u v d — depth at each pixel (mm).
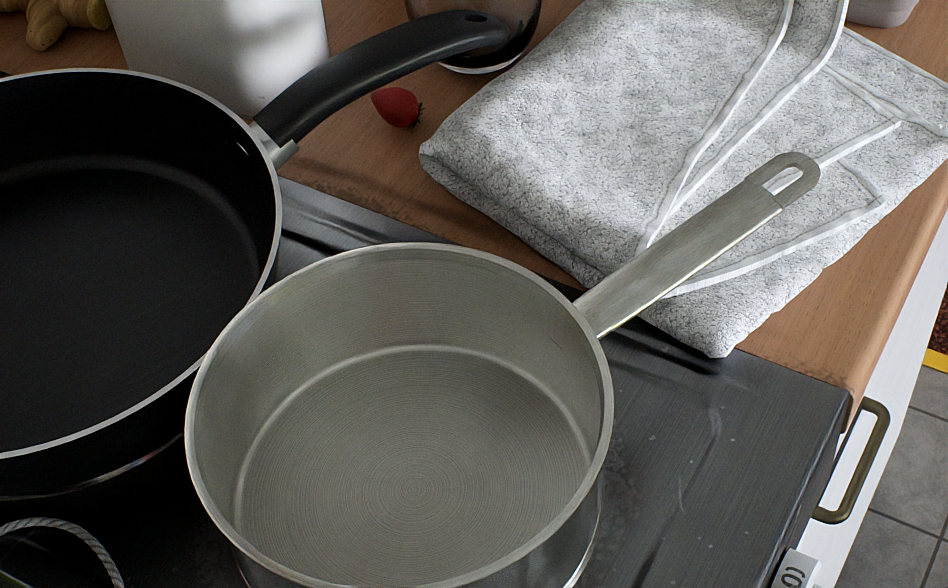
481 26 703
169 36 744
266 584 511
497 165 682
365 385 612
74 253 680
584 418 580
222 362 549
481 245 701
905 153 704
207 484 509
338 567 552
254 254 671
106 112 706
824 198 681
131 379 626
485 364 616
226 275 664
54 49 827
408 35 687
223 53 732
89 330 646
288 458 588
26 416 615
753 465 599
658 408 626
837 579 1541
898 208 701
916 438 1658
